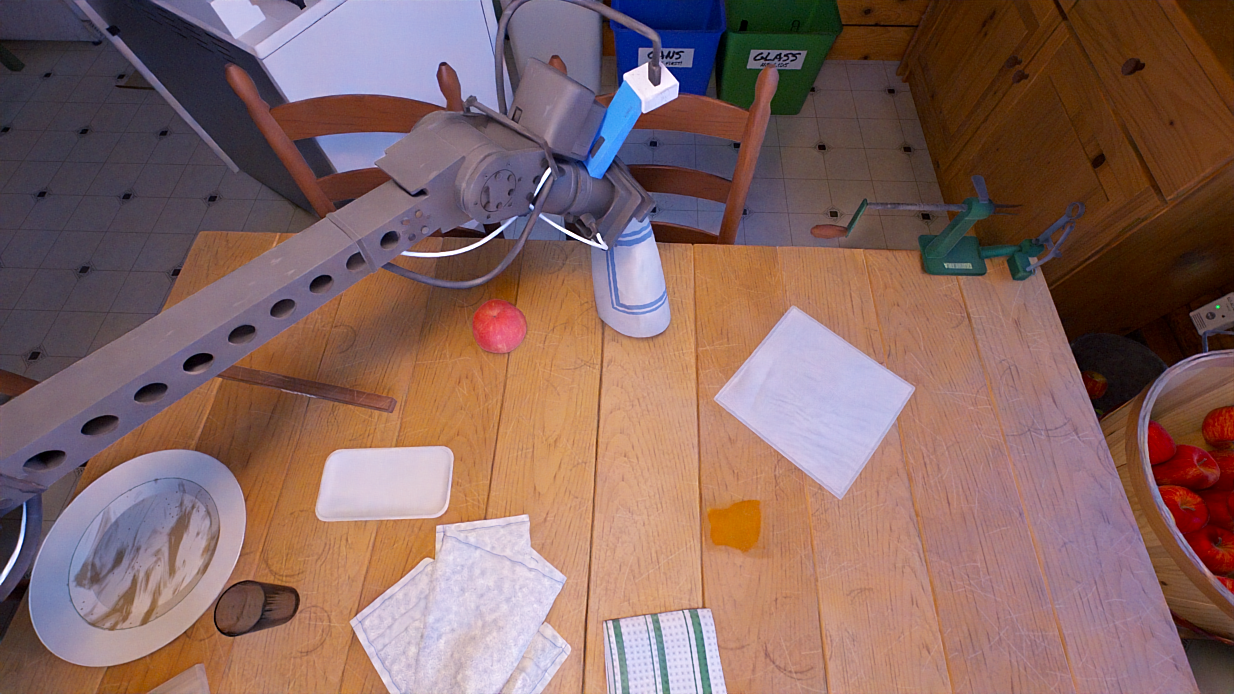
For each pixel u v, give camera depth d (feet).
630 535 2.279
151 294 5.737
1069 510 2.307
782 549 2.248
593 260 2.383
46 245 6.042
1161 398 2.993
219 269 2.911
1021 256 2.781
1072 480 2.364
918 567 2.212
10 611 4.380
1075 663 2.055
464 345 2.690
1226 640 2.467
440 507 2.309
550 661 2.063
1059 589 2.170
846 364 2.619
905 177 6.371
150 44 4.268
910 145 6.602
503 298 2.811
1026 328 2.703
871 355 2.644
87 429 0.954
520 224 6.111
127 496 2.327
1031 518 2.294
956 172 5.730
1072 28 4.306
